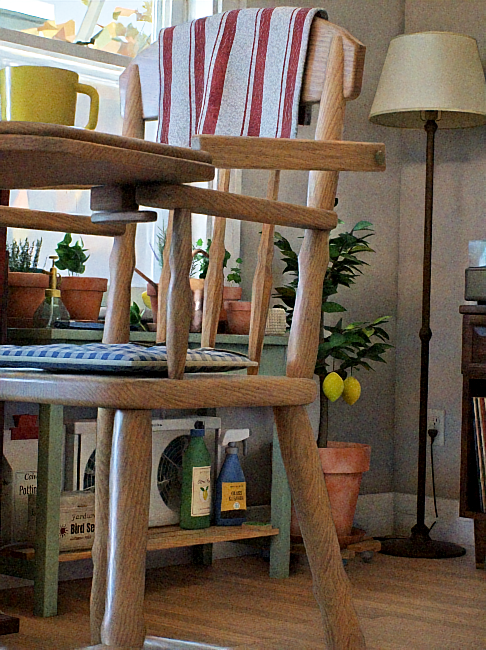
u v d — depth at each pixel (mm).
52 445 3027
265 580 3567
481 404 3826
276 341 3552
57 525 3040
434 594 3434
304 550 3718
